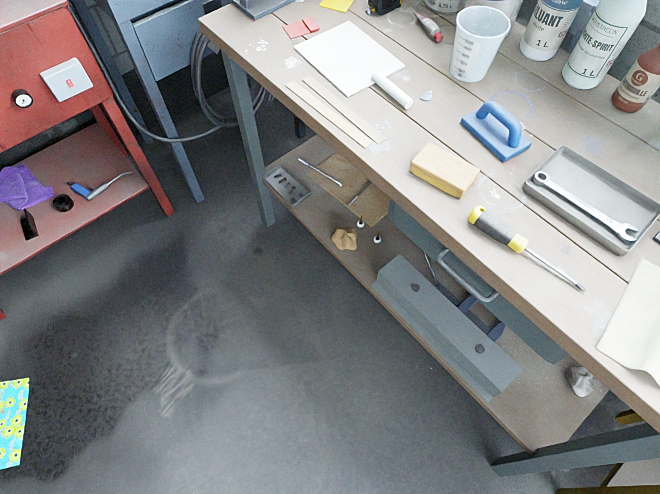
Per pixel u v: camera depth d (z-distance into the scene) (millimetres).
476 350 1184
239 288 1686
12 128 1187
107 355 1559
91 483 1361
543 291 697
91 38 1577
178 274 1717
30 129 1220
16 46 1065
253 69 975
